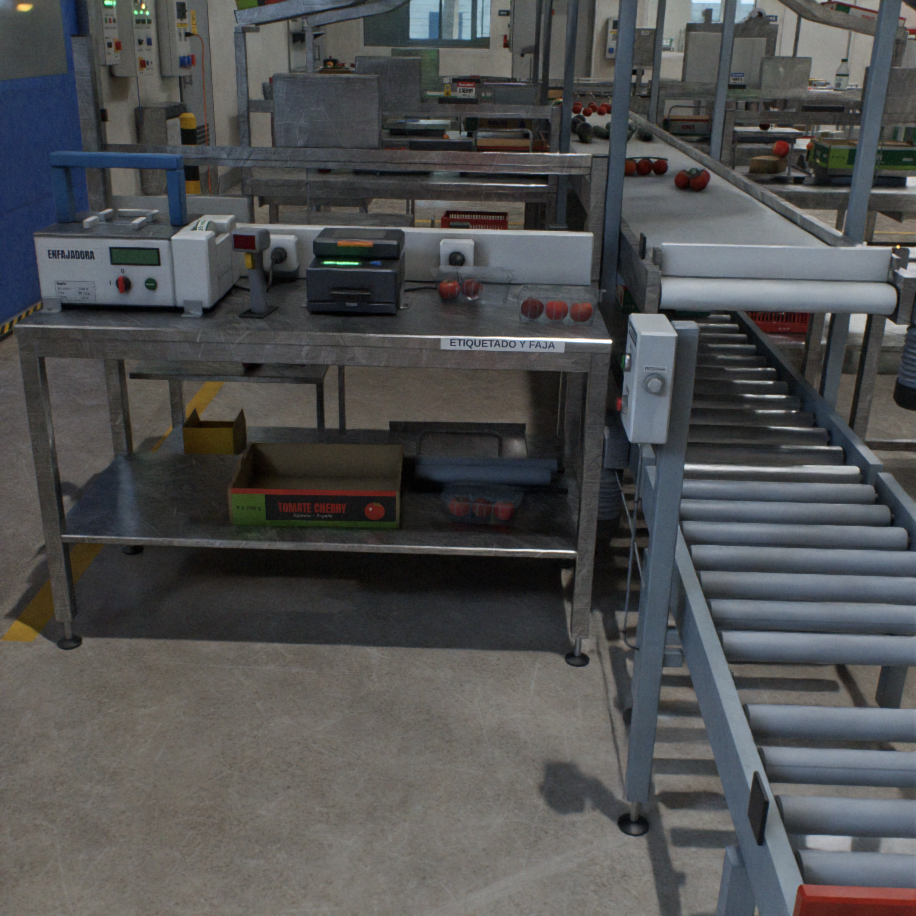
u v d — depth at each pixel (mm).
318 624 2692
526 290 2649
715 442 2640
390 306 2375
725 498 2313
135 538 2458
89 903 1828
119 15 6449
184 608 2753
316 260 2425
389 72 4364
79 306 2417
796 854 1339
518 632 2675
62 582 2504
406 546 2444
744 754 1473
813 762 1499
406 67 4355
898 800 1427
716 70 10045
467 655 2573
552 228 3220
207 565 2974
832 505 2227
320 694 2411
